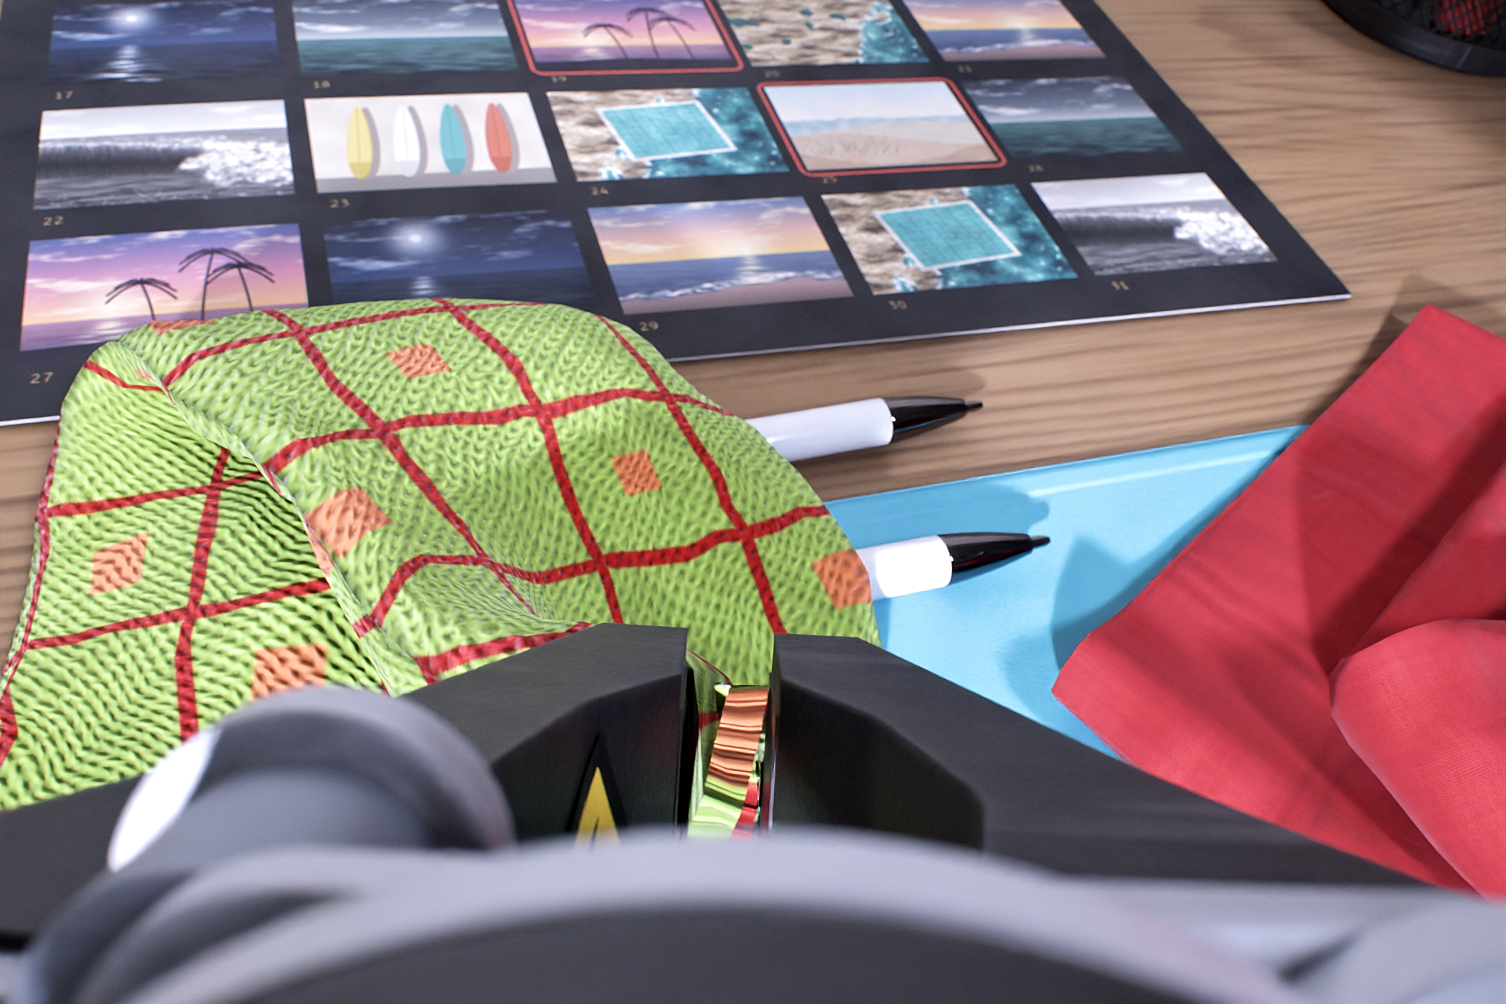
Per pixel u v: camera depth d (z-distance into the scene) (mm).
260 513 204
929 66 363
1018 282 302
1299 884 76
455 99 317
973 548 233
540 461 206
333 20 332
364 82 316
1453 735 194
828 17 372
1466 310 327
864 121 339
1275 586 244
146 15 322
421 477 189
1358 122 384
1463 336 302
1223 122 371
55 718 185
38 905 62
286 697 56
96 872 66
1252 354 301
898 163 328
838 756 111
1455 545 243
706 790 123
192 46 315
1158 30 403
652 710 114
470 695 105
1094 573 245
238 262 266
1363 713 202
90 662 190
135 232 268
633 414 218
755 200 308
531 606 182
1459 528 247
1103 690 211
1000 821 84
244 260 267
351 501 178
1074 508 256
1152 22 406
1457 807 192
